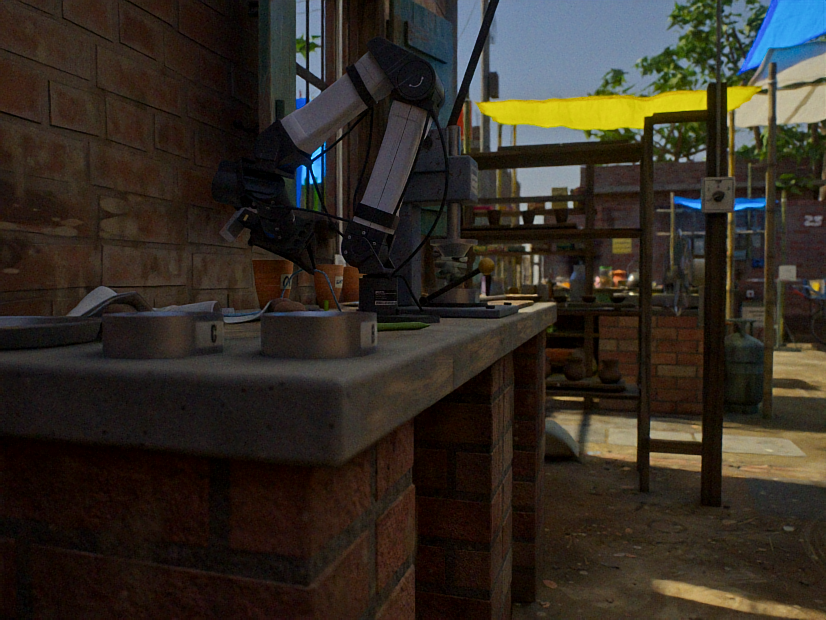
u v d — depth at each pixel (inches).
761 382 175.06
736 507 101.81
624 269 425.99
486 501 44.23
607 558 83.11
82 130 42.18
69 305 41.35
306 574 17.61
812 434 150.90
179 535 18.72
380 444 22.82
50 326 23.51
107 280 44.48
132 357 20.37
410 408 21.87
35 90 38.62
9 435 19.50
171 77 50.86
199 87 54.35
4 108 36.62
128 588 19.32
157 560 19.05
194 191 53.79
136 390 17.95
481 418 44.21
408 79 37.81
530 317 53.95
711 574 78.21
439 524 45.34
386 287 39.35
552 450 129.64
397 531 24.56
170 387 17.61
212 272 56.33
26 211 38.07
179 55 51.65
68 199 41.23
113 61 44.73
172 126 50.90
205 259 55.31
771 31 171.17
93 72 43.14
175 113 51.26
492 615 44.62
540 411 75.25
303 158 41.27
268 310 41.27
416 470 45.71
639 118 195.19
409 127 38.61
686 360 174.18
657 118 103.40
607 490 110.64
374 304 39.25
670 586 75.18
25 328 22.88
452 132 48.66
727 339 178.55
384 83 38.99
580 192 183.63
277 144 39.91
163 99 49.85
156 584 19.01
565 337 266.16
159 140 49.48
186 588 18.70
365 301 39.49
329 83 100.76
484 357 34.26
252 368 18.10
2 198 36.53
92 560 19.69
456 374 28.32
